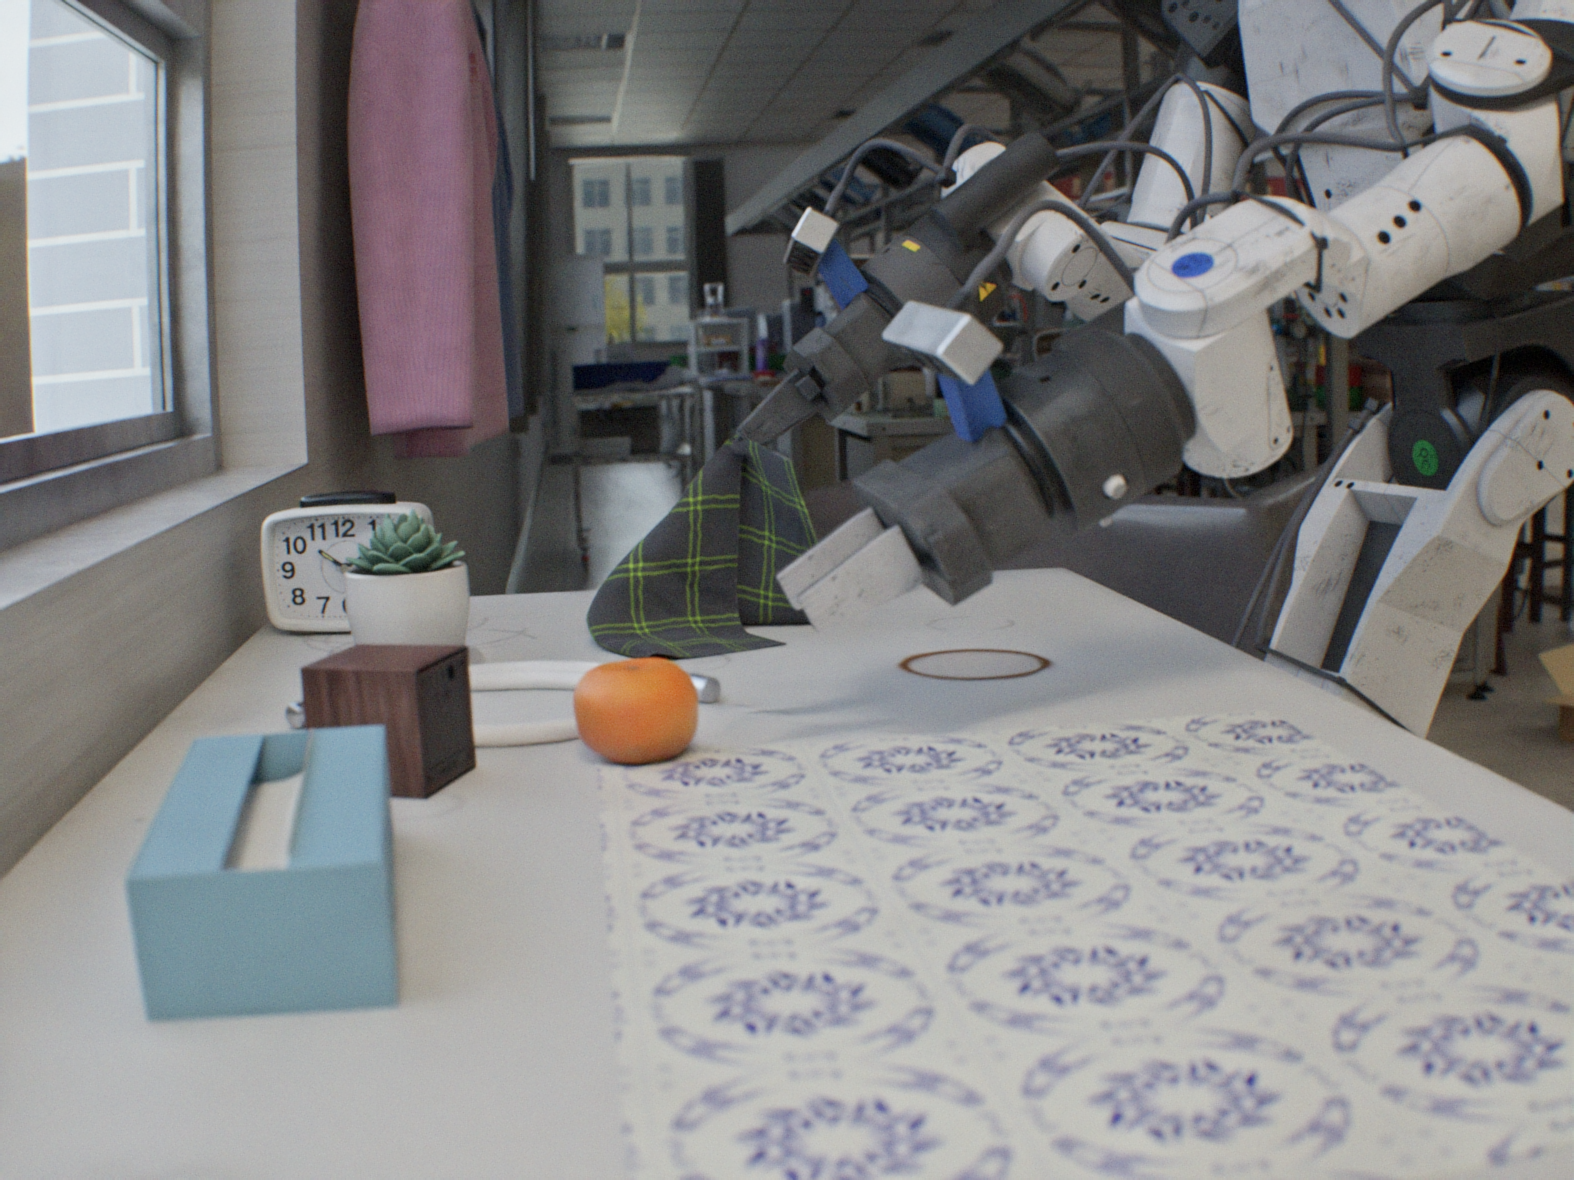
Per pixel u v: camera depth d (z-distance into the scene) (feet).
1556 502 28.236
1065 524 2.747
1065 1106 1.398
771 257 50.774
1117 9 14.880
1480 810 2.188
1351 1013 1.542
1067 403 2.617
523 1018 1.648
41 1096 1.423
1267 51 4.048
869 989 1.694
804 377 3.731
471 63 6.821
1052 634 3.681
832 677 3.303
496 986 1.735
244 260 5.254
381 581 3.403
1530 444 3.930
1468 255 2.758
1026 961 1.750
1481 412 4.033
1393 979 1.617
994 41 15.840
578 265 42.773
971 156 3.793
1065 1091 1.428
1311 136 2.941
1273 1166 1.252
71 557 2.942
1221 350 2.636
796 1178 1.293
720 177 49.745
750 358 32.299
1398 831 2.114
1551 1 2.940
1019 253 3.708
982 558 2.553
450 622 3.473
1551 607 17.364
